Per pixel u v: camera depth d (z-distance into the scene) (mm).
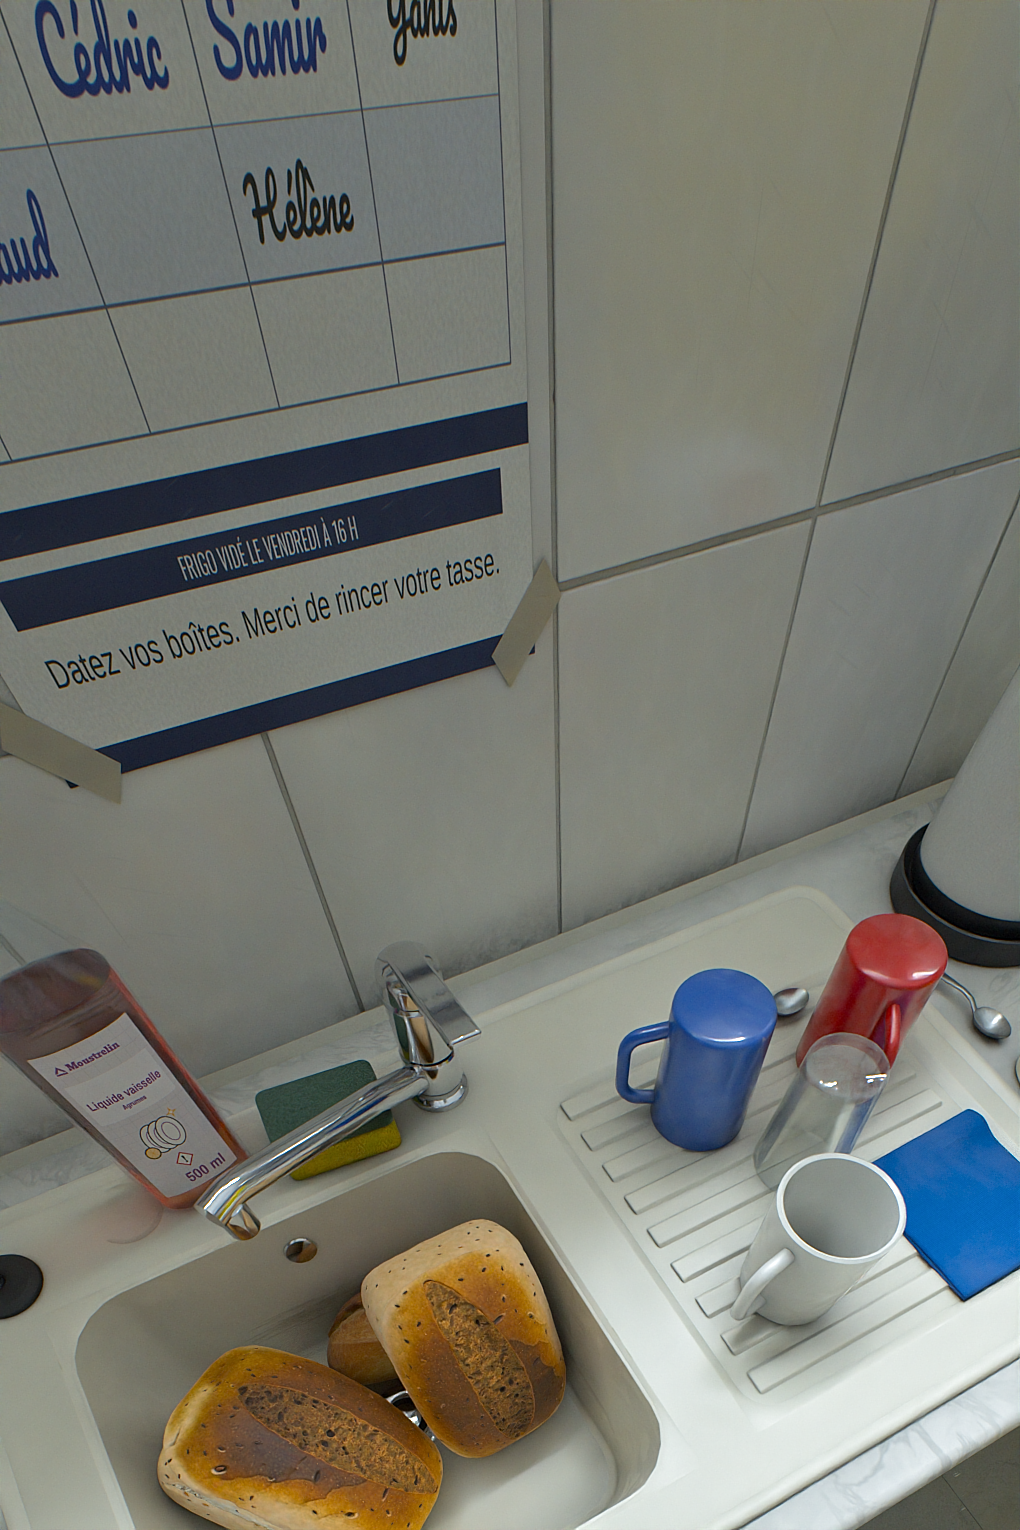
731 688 446
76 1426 409
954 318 344
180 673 311
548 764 428
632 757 451
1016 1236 466
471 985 533
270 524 287
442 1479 575
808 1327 448
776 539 387
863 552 416
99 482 257
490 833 446
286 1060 506
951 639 497
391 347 265
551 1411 543
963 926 538
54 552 266
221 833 372
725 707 454
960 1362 436
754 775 511
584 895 523
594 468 324
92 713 308
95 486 258
